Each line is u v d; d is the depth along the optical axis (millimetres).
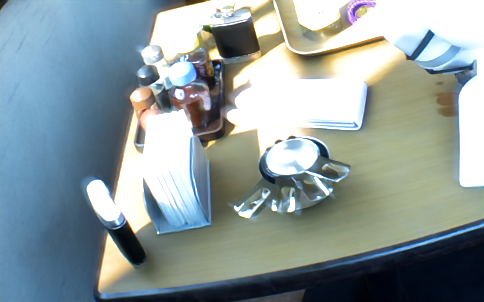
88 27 1282
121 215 502
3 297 616
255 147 712
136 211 635
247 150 710
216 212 614
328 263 518
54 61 1040
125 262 559
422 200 568
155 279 531
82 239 932
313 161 616
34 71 939
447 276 1168
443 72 660
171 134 615
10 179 751
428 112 703
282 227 575
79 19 1234
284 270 519
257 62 909
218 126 761
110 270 549
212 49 979
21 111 851
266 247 553
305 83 796
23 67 899
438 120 684
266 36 983
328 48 869
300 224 575
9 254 675
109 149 1217
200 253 559
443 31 433
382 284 1057
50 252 797
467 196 557
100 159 1146
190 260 551
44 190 850
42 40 1006
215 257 550
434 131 667
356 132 699
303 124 732
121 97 1404
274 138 722
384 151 655
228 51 909
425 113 703
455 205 550
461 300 1095
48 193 861
